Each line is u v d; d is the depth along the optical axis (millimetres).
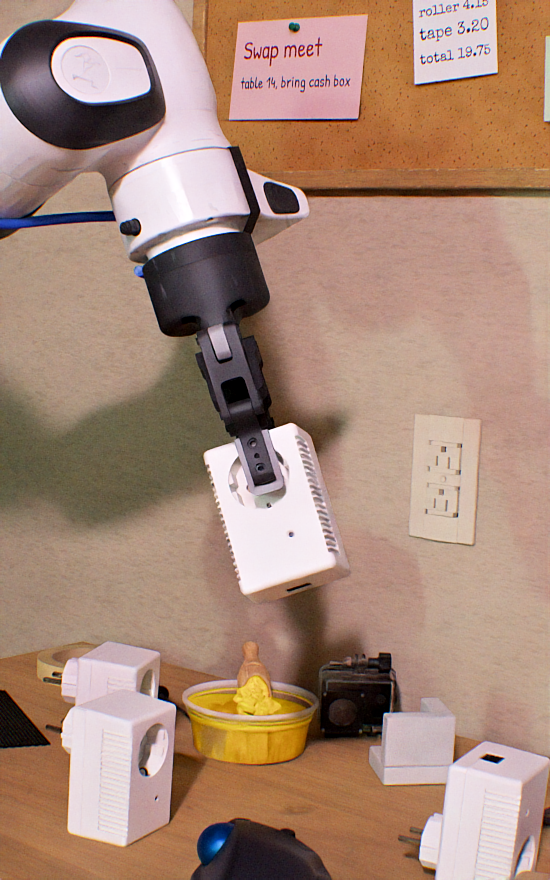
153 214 913
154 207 913
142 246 928
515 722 1295
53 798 1099
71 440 1628
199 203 910
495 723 1308
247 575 891
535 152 1237
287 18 1394
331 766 1210
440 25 1282
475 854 912
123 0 922
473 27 1262
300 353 1422
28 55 848
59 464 1643
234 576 1491
